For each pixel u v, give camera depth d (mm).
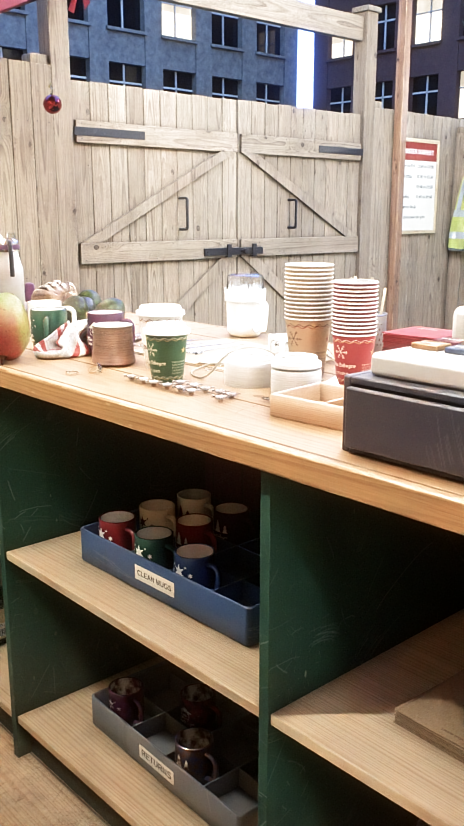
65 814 1759
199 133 4362
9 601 1850
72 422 1878
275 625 1207
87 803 1791
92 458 1932
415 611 1455
